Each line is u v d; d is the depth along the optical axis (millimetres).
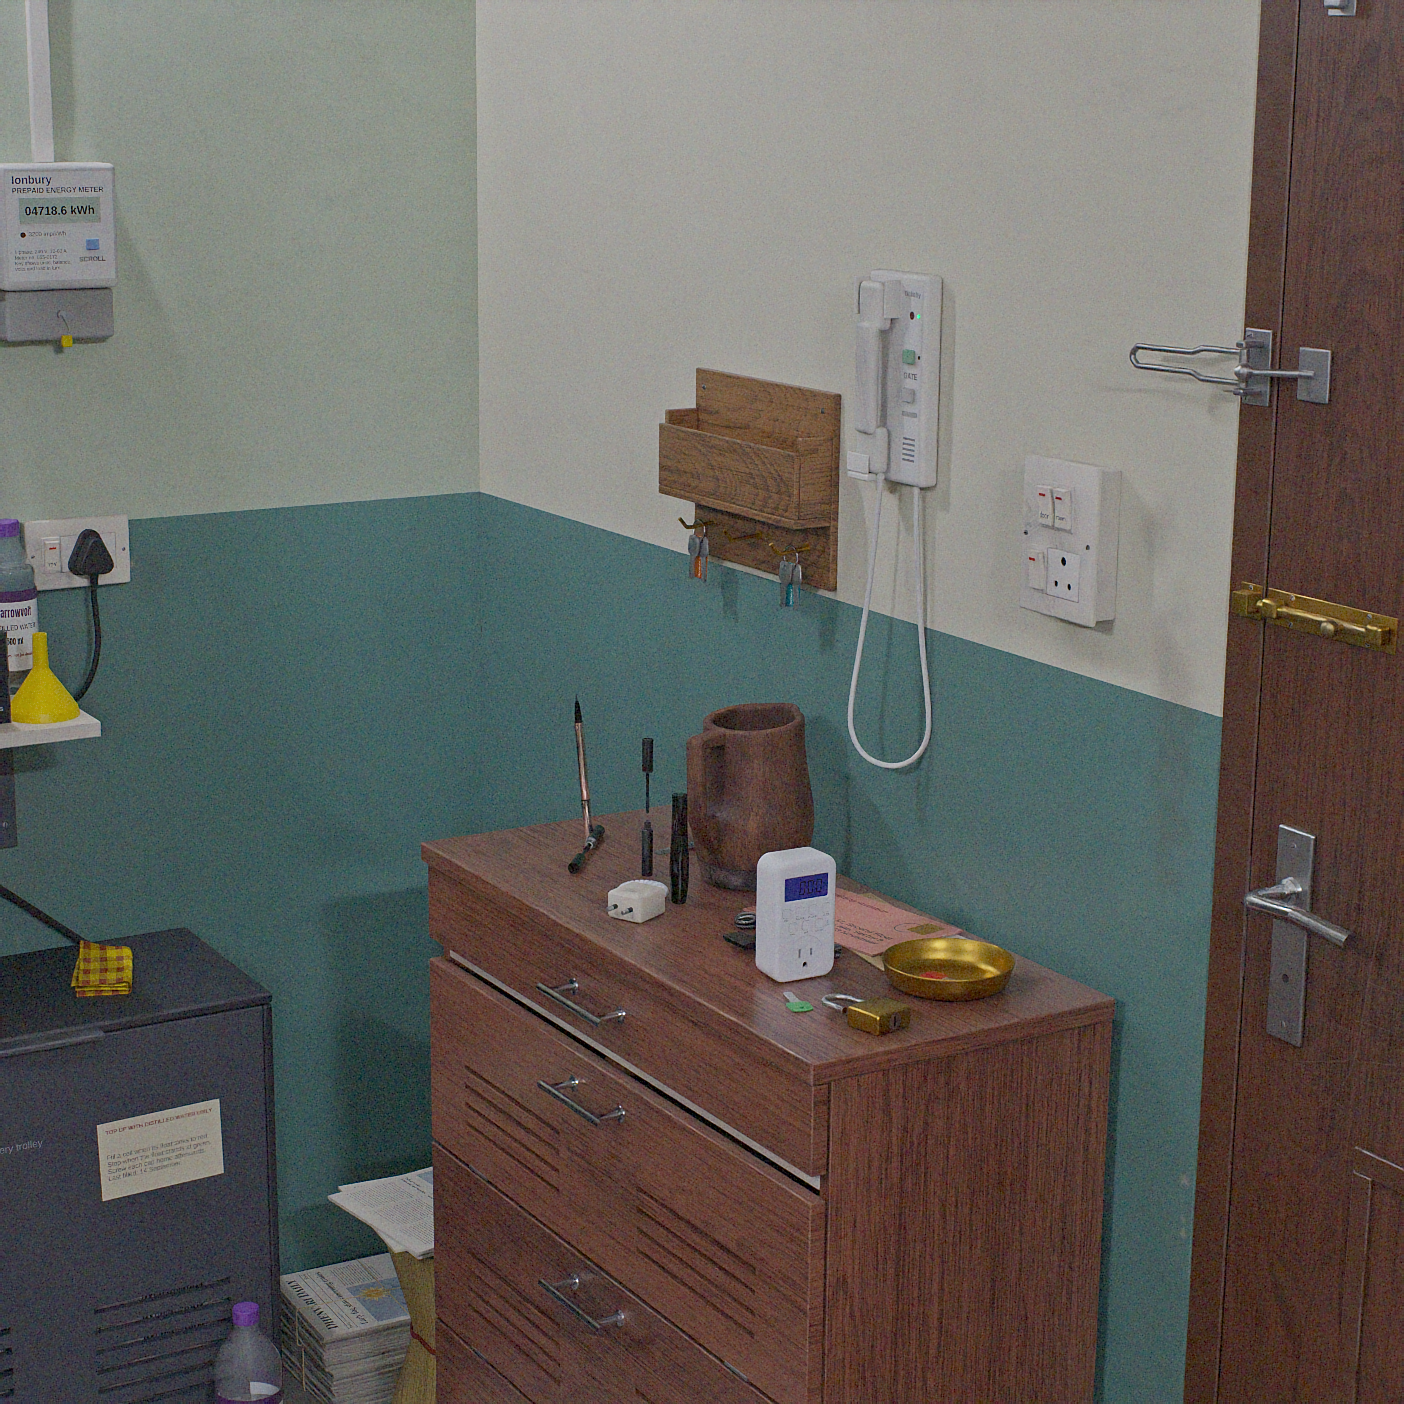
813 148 2817
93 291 3200
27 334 3169
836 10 2753
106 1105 3116
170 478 3350
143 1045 3125
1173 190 2349
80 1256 3138
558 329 3340
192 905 3483
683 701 3178
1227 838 2380
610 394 3246
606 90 3173
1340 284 2187
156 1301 3201
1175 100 2333
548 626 3451
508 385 3472
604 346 3245
